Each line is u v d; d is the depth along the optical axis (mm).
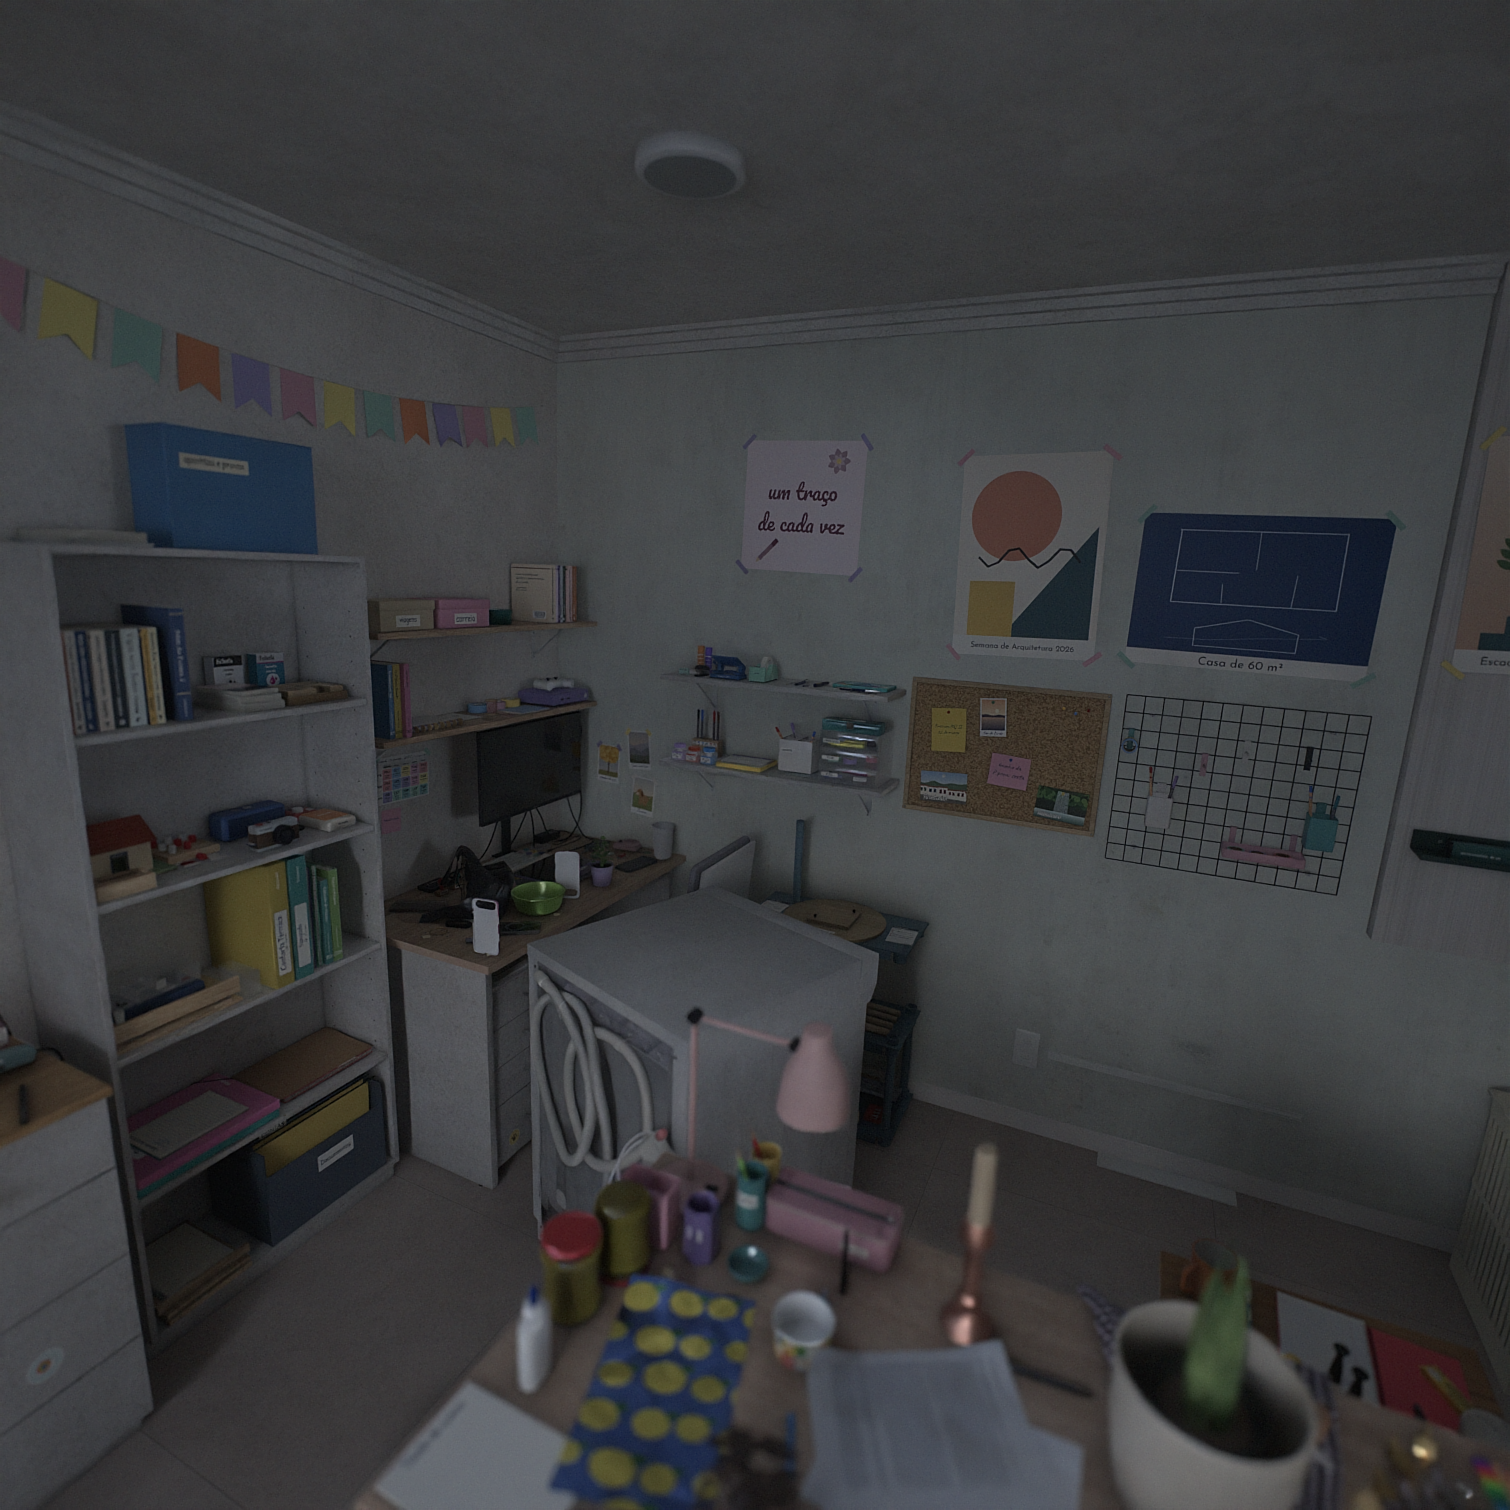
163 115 1552
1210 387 2236
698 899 2413
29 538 1620
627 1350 1138
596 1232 1180
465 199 1878
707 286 2393
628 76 1381
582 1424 1032
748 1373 1113
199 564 1985
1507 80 1272
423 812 2757
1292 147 1503
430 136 1602
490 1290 2105
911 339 2535
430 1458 980
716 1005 1824
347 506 2353
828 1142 2117
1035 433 2436
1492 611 2020
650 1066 1776
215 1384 1826
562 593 2977
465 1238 2266
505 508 2925
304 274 2149
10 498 1652
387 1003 2352
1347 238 1872
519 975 2454
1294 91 1335
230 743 2110
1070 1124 2750
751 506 2844
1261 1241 2367
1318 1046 2403
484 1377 1091
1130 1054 2632
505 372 2841
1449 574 2044
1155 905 2524
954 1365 1136
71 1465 1556
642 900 3249
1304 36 1200
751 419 2792
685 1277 1263
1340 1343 1391
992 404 2471
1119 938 2585
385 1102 2424
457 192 1843
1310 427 2159
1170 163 1584
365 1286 2099
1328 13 1149
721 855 2719
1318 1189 2468
